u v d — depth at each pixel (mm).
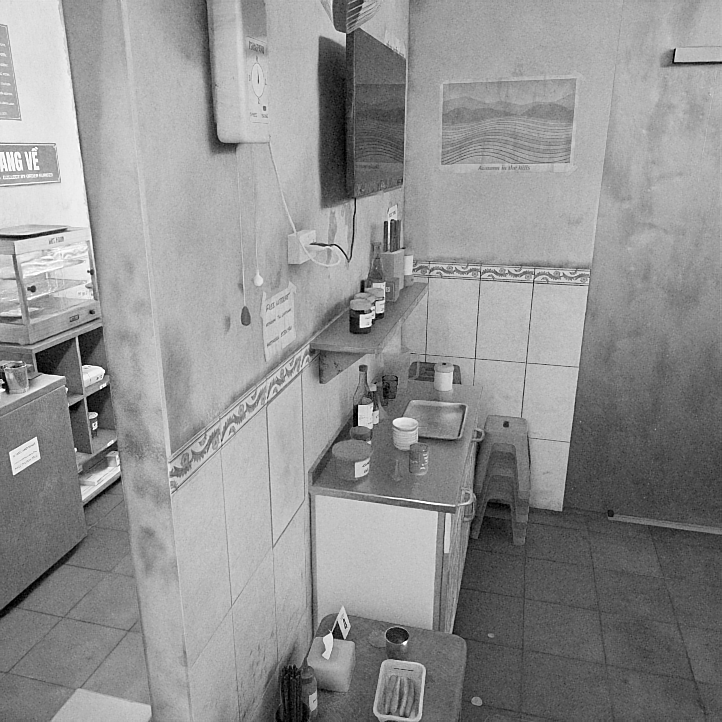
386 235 2455
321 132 1816
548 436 3260
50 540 2784
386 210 2713
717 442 3099
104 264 1061
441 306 3194
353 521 1978
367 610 2069
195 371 1223
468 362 3247
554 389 3178
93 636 2497
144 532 1217
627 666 2366
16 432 2541
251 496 1545
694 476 3178
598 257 2978
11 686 2265
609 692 2256
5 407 2472
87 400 3601
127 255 1045
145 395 1120
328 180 1915
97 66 959
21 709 2173
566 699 2223
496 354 3198
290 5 1522
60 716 2146
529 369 3179
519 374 3200
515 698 2226
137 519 1212
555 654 2420
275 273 1572
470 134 2914
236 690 1555
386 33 2446
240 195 1347
